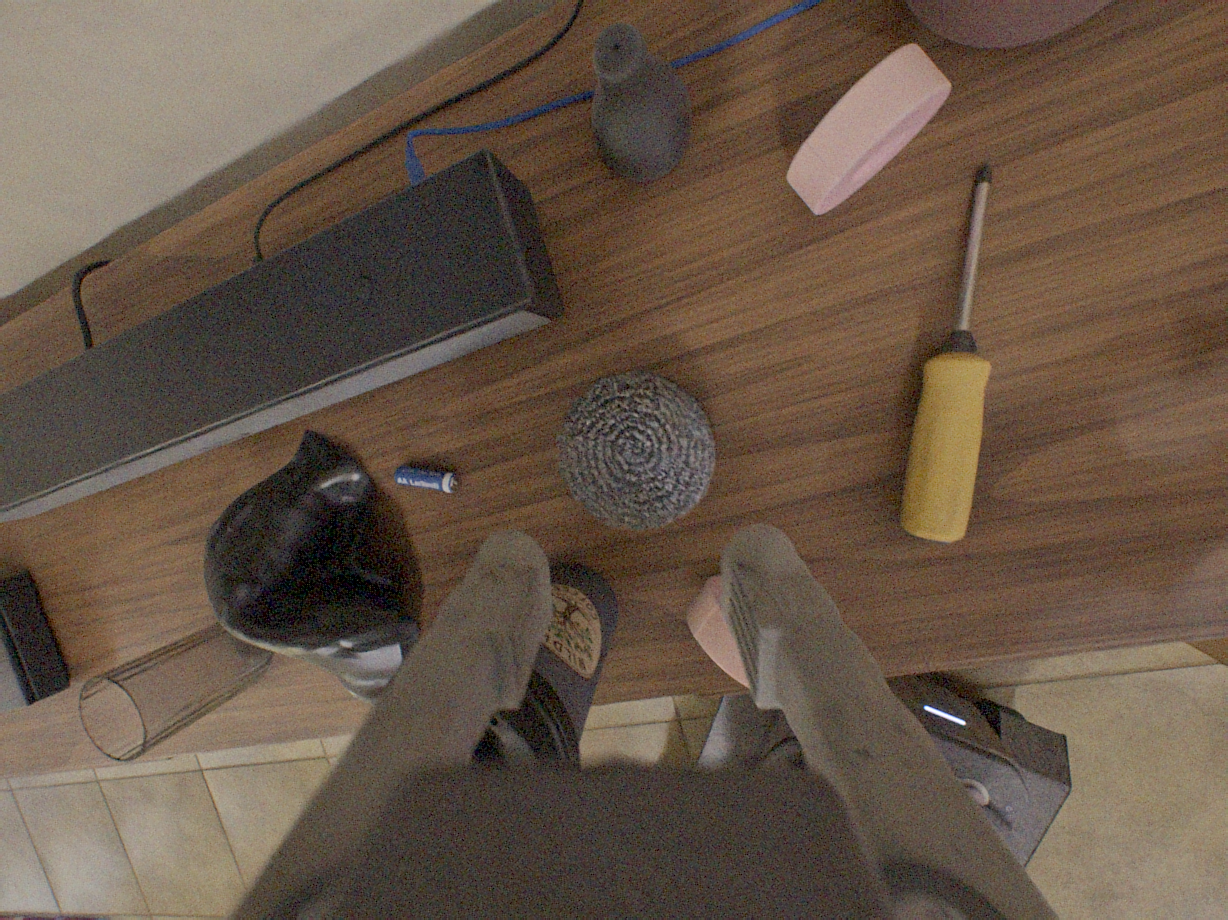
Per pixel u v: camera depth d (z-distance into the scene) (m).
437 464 0.350
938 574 0.277
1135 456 0.246
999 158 0.242
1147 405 0.242
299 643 0.307
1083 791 0.745
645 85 0.218
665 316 0.295
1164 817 0.723
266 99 0.360
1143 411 0.242
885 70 0.193
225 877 1.302
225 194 0.447
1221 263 0.227
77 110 0.326
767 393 0.286
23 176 0.365
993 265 0.249
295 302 0.289
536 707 0.187
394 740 0.076
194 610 0.435
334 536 0.368
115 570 0.455
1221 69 0.218
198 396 0.319
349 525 0.374
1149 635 0.255
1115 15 0.224
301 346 0.293
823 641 0.095
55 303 0.424
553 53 0.289
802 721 0.089
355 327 0.281
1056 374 0.249
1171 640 0.274
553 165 0.299
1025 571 0.266
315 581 0.361
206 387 0.316
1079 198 0.237
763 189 0.271
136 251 0.393
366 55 0.349
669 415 0.271
